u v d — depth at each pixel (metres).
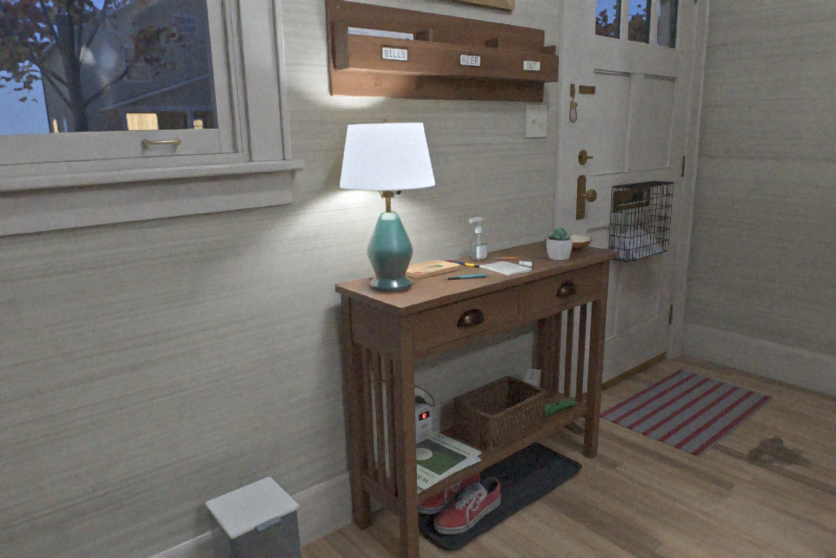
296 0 1.439
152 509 1.434
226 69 1.382
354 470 1.777
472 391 2.006
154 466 1.419
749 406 2.542
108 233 1.261
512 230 2.119
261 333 1.545
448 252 1.932
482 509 1.844
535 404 1.969
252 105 1.400
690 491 1.965
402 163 1.412
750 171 2.749
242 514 1.384
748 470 2.074
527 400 1.929
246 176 1.424
